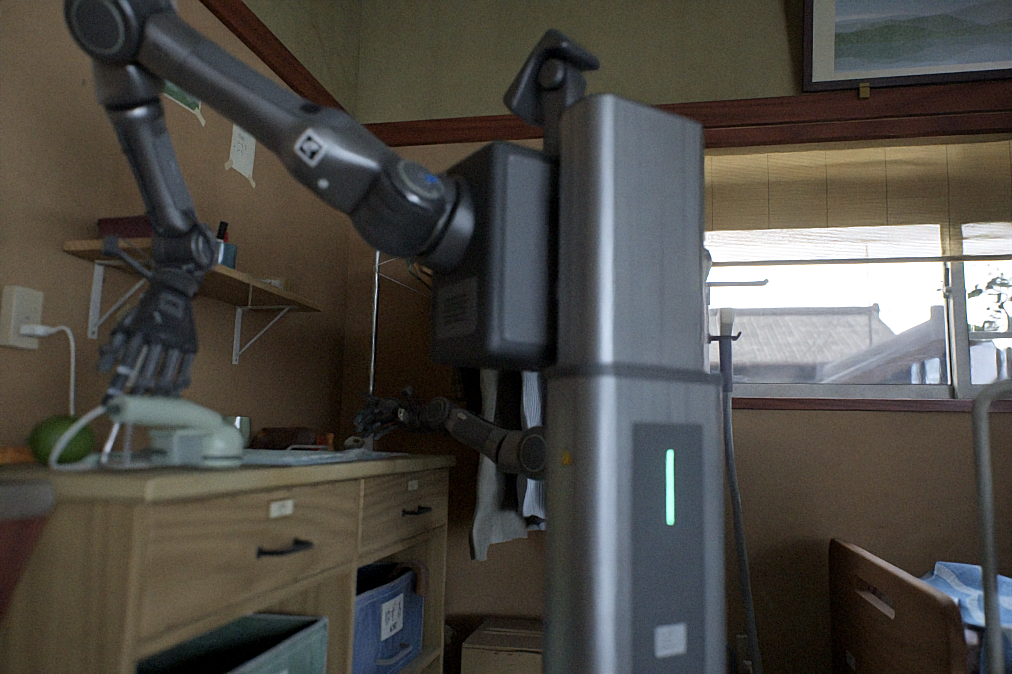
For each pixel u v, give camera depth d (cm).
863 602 171.3
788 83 231.9
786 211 229.5
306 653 113.9
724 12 239.1
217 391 177.9
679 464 92.6
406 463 148.8
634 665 85.8
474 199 102.7
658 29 242.7
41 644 74.9
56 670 74.2
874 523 210.4
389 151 101.2
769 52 234.4
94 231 139.4
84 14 93.1
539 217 102.1
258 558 96.4
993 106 217.0
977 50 217.8
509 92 120.3
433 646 177.5
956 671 120.3
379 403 177.0
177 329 103.2
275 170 205.3
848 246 224.7
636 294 94.2
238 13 183.6
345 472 120.1
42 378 127.5
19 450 101.8
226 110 97.0
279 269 207.2
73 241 131.2
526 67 118.3
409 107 256.7
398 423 183.4
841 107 225.6
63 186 132.2
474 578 230.6
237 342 185.5
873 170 224.6
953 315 219.4
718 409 97.6
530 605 226.2
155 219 108.9
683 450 93.2
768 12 236.2
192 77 95.7
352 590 126.8
